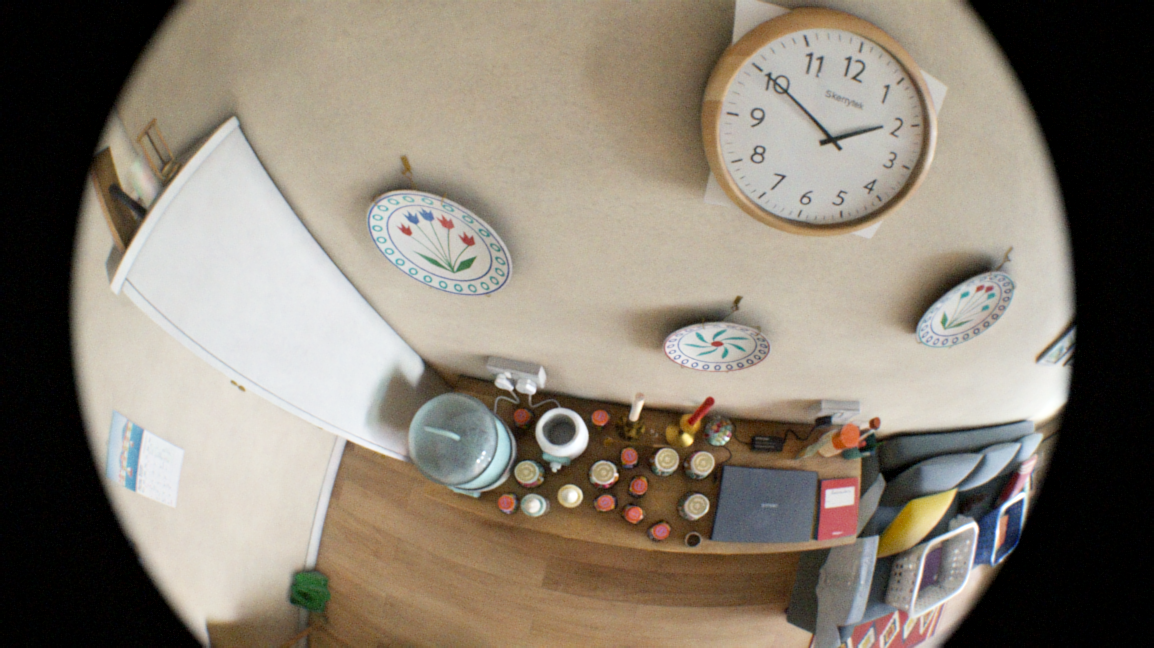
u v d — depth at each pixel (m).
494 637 1.181
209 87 0.257
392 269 0.646
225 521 0.802
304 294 0.594
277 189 0.481
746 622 1.101
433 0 0.215
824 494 0.792
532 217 0.455
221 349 0.389
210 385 0.881
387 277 0.679
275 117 0.336
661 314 0.588
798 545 0.731
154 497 0.421
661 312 0.582
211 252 0.352
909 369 0.550
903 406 0.723
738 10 0.169
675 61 0.244
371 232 0.504
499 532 1.516
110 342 0.348
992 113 0.107
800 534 0.730
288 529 1.215
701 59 0.236
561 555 1.438
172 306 0.278
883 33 0.122
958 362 0.470
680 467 0.926
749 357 0.611
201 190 0.303
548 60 0.267
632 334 0.666
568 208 0.429
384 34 0.245
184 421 0.710
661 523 0.803
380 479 1.675
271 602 0.873
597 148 0.345
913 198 0.257
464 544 1.481
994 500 0.640
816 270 0.409
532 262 0.539
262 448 1.155
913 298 0.382
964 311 0.335
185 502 0.597
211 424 0.862
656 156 0.338
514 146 0.362
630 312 0.602
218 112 0.309
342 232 0.568
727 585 1.249
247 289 0.444
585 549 1.448
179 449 0.648
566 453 0.887
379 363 0.877
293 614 0.993
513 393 1.005
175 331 0.287
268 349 0.505
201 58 0.199
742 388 0.787
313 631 0.939
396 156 0.395
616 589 1.317
